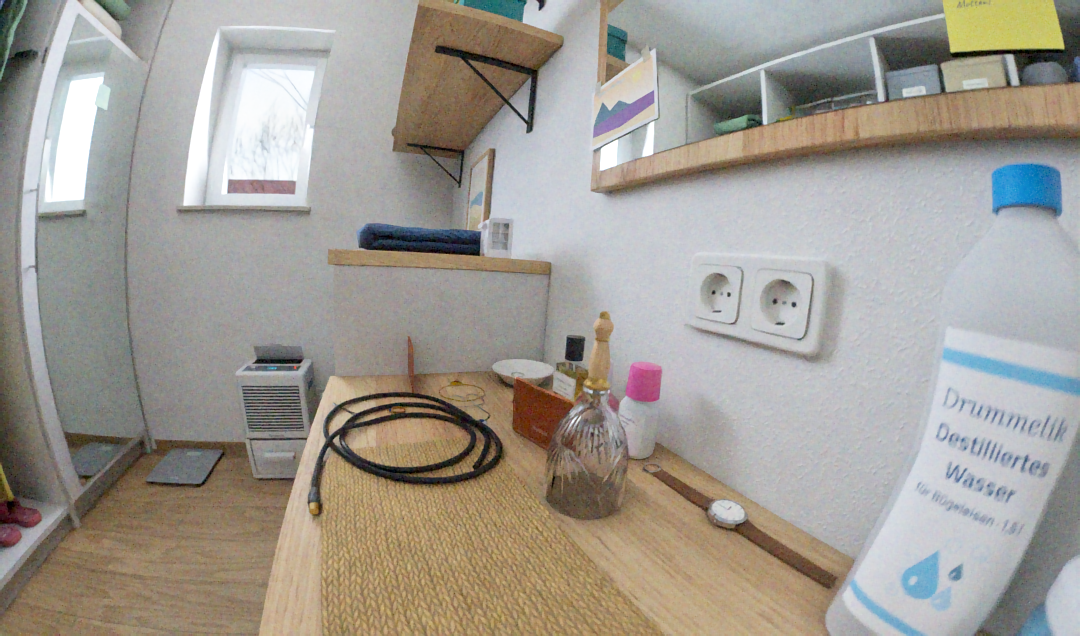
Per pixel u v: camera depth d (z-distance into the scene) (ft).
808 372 0.797
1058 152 0.209
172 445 3.595
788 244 0.854
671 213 1.276
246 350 4.122
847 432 0.679
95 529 1.699
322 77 4.406
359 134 4.392
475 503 0.866
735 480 0.983
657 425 1.182
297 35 3.759
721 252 1.074
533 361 2.114
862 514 0.602
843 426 0.691
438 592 0.557
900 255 0.572
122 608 1.197
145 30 2.296
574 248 1.935
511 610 0.536
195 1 2.643
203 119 3.419
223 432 4.037
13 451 1.122
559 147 2.092
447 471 1.002
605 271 1.674
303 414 3.913
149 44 2.408
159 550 1.985
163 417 3.525
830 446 0.717
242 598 1.972
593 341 1.763
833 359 0.733
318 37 3.933
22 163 1.038
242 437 4.193
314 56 4.303
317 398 4.681
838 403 0.711
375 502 0.800
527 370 2.069
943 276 0.481
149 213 3.113
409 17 4.282
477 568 0.637
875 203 0.617
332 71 3.995
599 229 1.717
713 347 1.106
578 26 1.846
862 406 0.651
